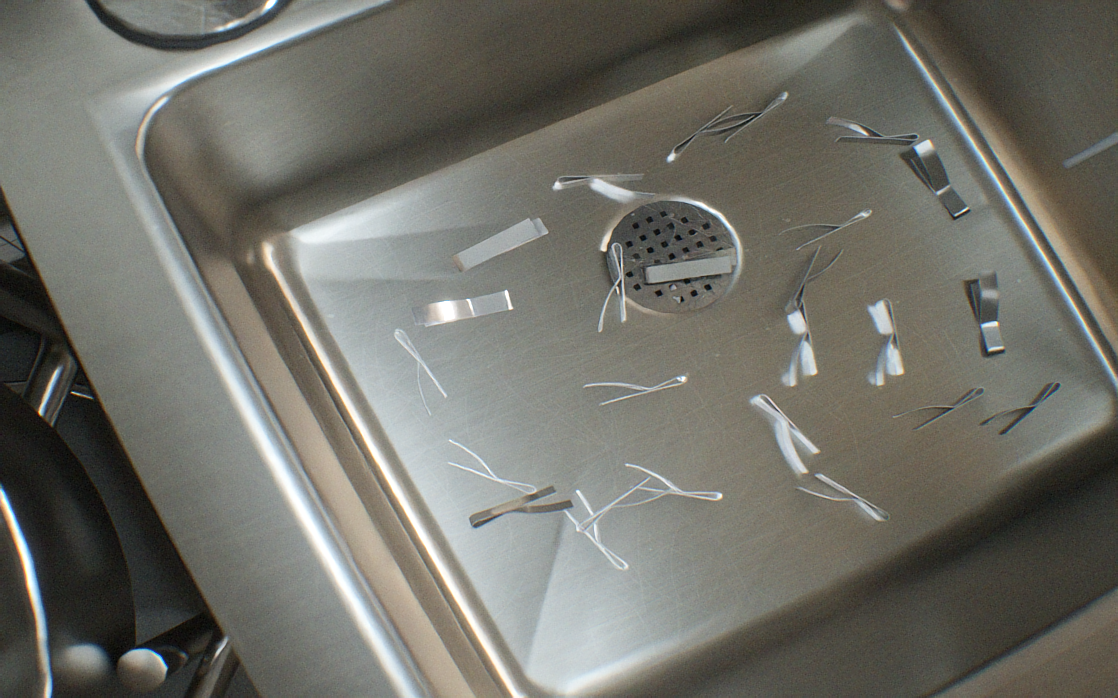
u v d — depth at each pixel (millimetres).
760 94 819
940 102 819
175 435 504
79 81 543
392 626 488
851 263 791
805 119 816
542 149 803
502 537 738
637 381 766
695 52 811
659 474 752
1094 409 770
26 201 527
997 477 755
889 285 788
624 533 741
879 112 819
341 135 702
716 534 743
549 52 717
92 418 1333
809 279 768
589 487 748
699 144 808
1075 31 677
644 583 733
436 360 765
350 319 770
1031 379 774
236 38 548
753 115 802
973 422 766
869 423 764
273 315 751
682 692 686
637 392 765
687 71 817
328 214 782
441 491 744
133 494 1313
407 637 503
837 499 738
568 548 738
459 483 746
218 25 544
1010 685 486
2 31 548
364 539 580
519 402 760
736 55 822
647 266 783
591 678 715
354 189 779
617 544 739
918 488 753
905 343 778
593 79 795
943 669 509
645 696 696
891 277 789
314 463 549
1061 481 739
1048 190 782
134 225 526
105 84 543
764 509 747
